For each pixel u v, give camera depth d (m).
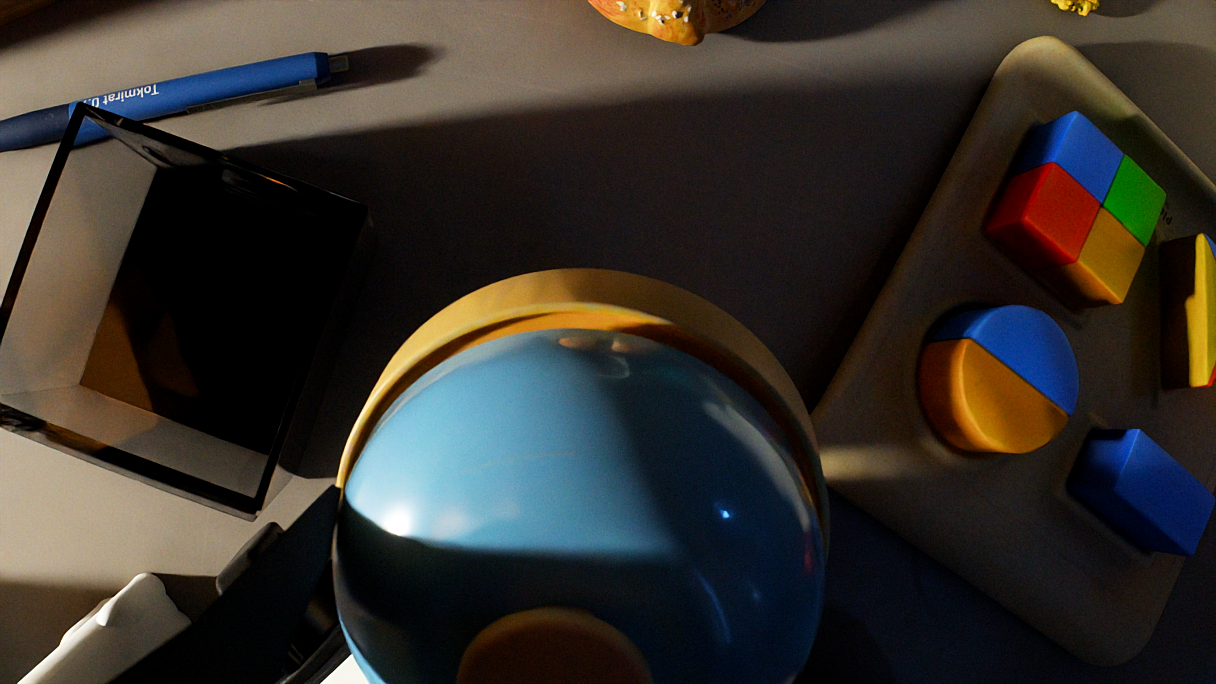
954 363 0.293
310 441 0.291
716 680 0.110
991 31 0.340
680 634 0.109
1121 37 0.354
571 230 0.308
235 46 0.286
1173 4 0.361
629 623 0.110
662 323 0.126
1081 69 0.327
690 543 0.106
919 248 0.316
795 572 0.113
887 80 0.331
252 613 0.094
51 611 0.273
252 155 0.288
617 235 0.311
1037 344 0.297
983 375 0.291
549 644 0.101
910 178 0.332
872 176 0.329
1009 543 0.318
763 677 0.113
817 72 0.325
